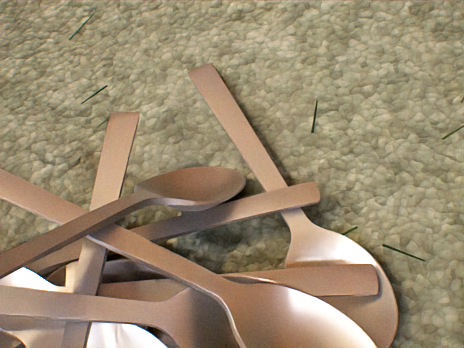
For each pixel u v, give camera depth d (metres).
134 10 0.542
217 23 0.520
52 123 0.503
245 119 0.464
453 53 0.469
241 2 0.526
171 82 0.501
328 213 0.430
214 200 0.413
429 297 0.394
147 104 0.496
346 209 0.429
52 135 0.498
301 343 0.372
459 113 0.446
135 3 0.545
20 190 0.392
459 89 0.455
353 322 0.373
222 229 0.438
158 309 0.363
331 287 0.388
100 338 0.368
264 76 0.489
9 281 0.392
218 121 0.478
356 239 0.418
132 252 0.375
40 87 0.522
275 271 0.390
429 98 0.456
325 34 0.496
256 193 0.446
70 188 0.474
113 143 0.418
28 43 0.546
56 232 0.363
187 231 0.419
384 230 0.418
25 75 0.530
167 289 0.383
